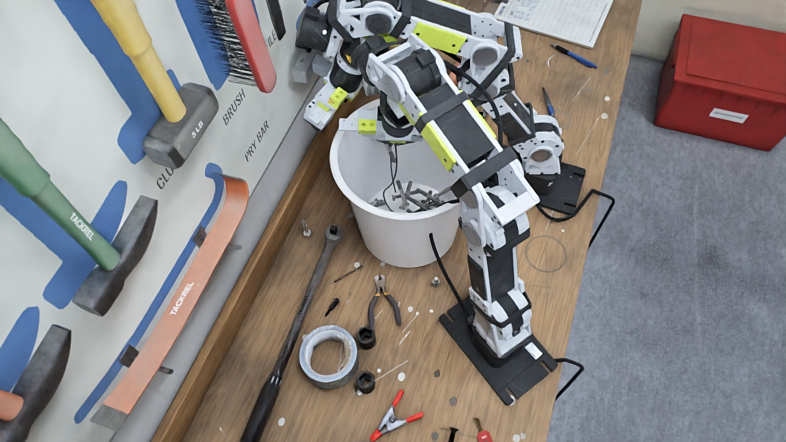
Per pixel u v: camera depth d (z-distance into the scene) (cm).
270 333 114.0
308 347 107.7
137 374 77.5
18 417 56.1
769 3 231.9
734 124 236.3
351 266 120.9
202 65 77.3
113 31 55.3
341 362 110.6
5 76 50.1
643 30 261.9
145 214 66.5
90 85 59.6
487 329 98.3
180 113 66.8
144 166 71.7
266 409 103.7
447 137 76.5
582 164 132.1
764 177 237.0
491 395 106.6
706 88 223.9
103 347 74.2
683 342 203.3
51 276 62.0
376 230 106.9
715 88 222.5
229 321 108.9
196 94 69.2
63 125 57.7
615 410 192.4
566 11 157.3
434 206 126.6
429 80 79.1
